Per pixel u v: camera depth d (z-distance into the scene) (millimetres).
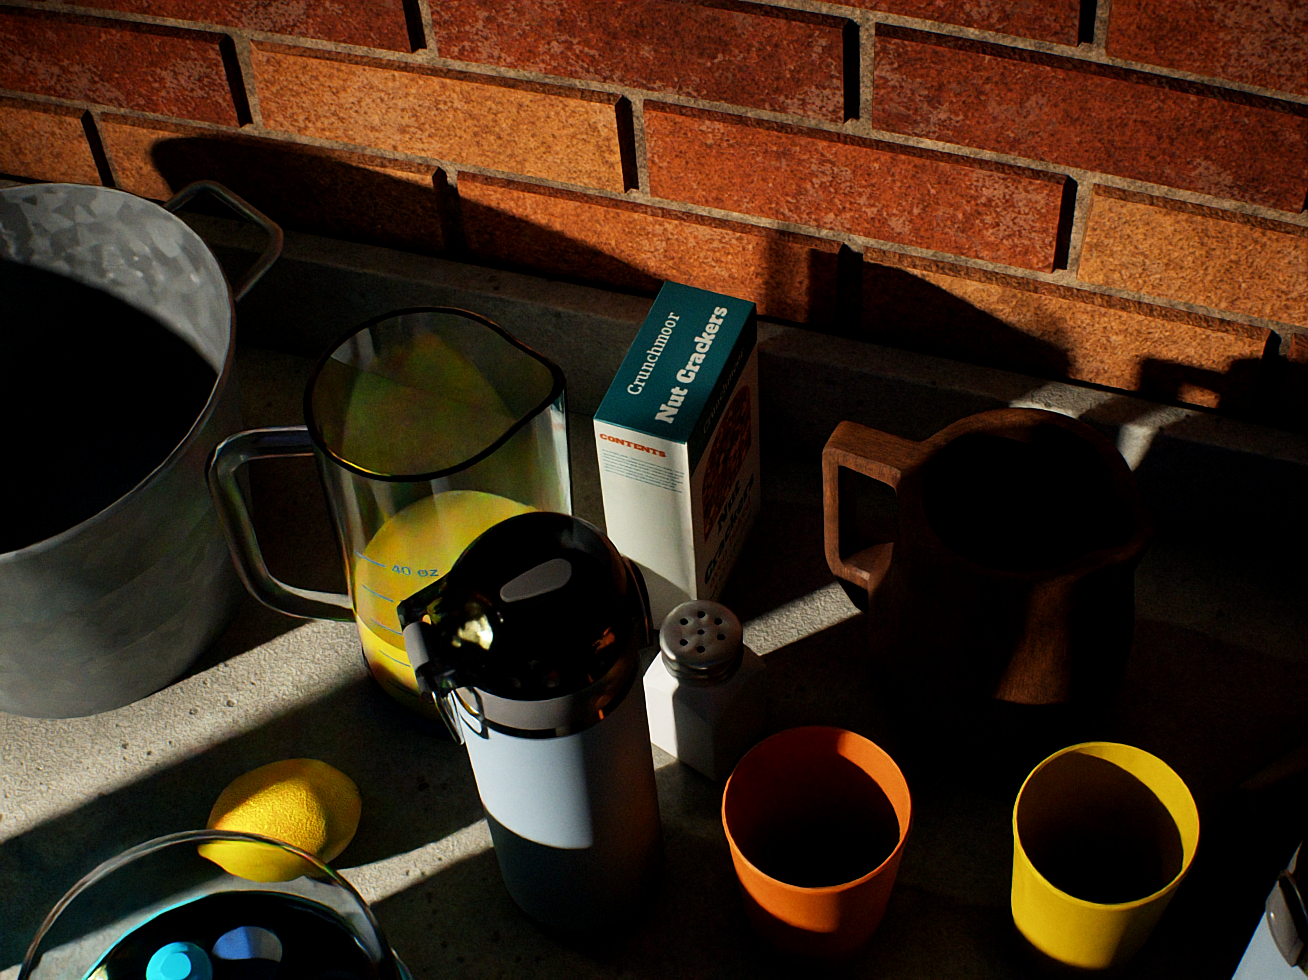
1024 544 1031
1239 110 889
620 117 1024
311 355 1219
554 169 1065
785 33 942
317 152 1116
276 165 1131
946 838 1006
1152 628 1073
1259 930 787
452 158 1083
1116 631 938
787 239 1056
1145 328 1020
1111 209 965
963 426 944
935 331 1072
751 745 1045
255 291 1185
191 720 1071
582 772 848
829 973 959
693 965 972
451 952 983
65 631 994
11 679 1033
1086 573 884
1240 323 1004
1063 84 912
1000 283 1030
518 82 1028
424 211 1123
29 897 1010
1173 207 953
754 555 1117
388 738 1059
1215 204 948
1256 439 1033
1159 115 908
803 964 947
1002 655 920
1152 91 898
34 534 1144
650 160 1038
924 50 922
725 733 1004
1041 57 909
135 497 937
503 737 826
